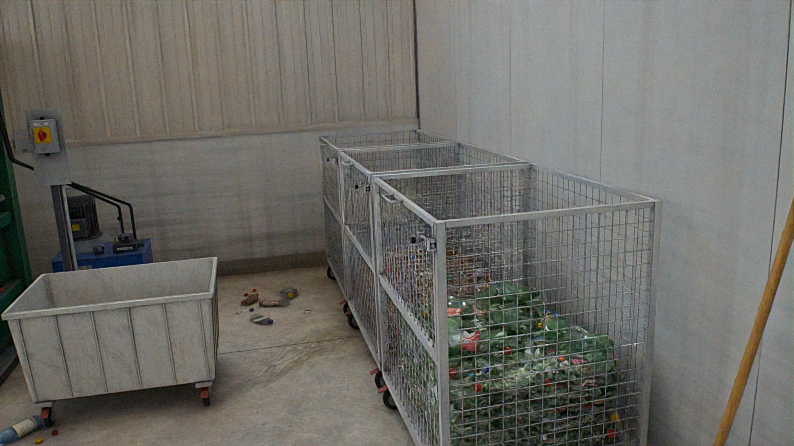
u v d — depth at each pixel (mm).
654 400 2441
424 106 5227
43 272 4989
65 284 3459
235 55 4994
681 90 2127
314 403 3193
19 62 4645
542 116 3167
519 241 3592
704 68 2006
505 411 2269
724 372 2041
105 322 2956
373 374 3478
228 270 5324
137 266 3533
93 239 4386
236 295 4839
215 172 5138
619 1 2425
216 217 5216
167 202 5100
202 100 5011
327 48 5148
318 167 5323
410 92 5382
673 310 2281
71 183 3740
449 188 4382
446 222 1966
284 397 3264
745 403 1956
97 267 4283
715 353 2077
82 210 4340
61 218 3771
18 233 3985
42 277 3398
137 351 3031
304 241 5430
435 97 4905
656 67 2246
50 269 4997
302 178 5311
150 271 3554
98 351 2980
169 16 4823
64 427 3030
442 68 4666
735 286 1961
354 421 3011
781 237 1628
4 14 4552
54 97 4754
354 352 3765
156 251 5161
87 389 3024
